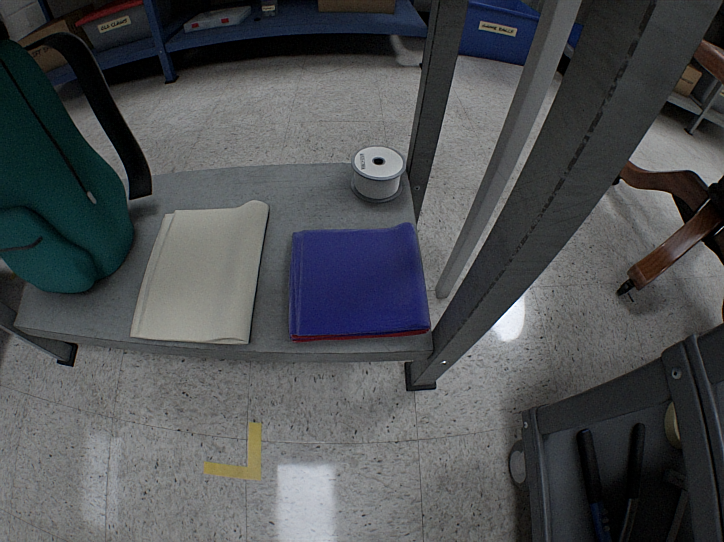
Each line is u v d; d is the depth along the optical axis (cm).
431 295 69.7
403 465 51.2
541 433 37.2
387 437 54.0
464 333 34.8
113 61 105.5
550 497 33.6
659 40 8.0
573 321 67.1
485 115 109.8
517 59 140.7
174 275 46.2
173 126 101.3
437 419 55.9
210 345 41.5
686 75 115.3
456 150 96.5
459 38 37.2
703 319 67.2
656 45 8.2
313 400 57.1
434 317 67.0
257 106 106.7
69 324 40.6
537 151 17.8
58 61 108.3
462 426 55.1
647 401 20.3
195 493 45.3
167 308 43.3
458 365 61.6
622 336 64.9
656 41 8.1
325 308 43.0
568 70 13.3
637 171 80.6
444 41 37.7
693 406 15.1
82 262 38.4
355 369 60.7
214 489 46.3
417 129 51.3
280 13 120.1
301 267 46.1
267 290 46.5
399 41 147.1
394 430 54.7
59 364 54.4
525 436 40.7
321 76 119.9
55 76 103.0
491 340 64.5
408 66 128.7
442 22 35.2
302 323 41.8
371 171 52.3
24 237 29.1
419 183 61.8
